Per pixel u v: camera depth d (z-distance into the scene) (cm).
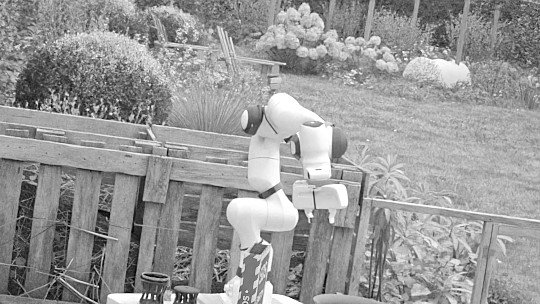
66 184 686.6
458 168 1516.0
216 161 661.4
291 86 2114.9
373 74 2415.5
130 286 666.3
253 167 487.7
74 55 1144.5
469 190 1375.7
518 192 1407.2
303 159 441.5
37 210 653.4
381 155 1531.6
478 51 2996.5
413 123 1865.3
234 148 743.0
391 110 2003.0
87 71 1129.9
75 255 658.5
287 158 677.0
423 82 2396.4
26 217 646.5
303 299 675.7
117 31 1939.6
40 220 654.2
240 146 743.2
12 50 1818.5
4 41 1716.0
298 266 675.6
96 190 655.8
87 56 1137.2
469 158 1588.2
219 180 660.6
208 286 668.7
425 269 823.9
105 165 652.7
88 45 1153.1
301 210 752.1
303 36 2327.8
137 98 1140.6
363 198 673.2
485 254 684.4
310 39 2295.9
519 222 684.8
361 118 1841.1
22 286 659.3
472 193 1372.5
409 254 813.3
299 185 447.7
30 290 657.8
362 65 2415.1
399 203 675.6
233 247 667.7
